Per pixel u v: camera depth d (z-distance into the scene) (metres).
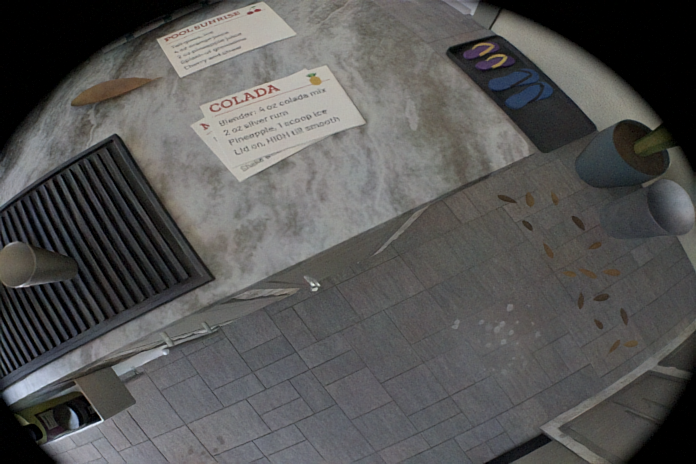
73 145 0.276
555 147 1.213
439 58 0.281
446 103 0.278
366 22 0.285
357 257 0.867
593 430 0.957
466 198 1.208
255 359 1.167
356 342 1.170
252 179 0.273
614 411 0.986
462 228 1.200
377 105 0.277
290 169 0.273
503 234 1.198
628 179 1.006
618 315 1.174
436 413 1.151
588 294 1.180
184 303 0.265
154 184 0.273
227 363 1.166
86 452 1.138
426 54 0.282
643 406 0.916
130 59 0.283
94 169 0.268
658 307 1.175
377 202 0.271
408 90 0.279
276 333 1.175
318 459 1.140
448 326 1.178
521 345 1.168
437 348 1.168
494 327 1.173
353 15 0.286
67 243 0.265
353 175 0.273
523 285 1.184
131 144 0.276
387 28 0.284
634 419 0.882
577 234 1.197
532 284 1.184
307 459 1.140
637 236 1.077
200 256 0.268
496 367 1.162
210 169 0.274
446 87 0.279
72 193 0.268
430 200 0.272
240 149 0.271
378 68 0.280
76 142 0.277
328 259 0.568
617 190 1.211
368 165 0.273
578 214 1.203
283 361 1.166
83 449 1.139
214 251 0.268
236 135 0.272
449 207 1.205
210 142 0.273
